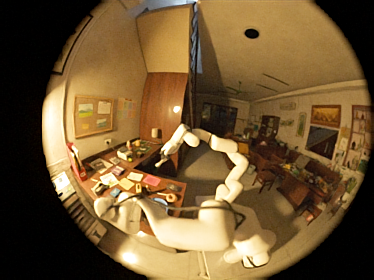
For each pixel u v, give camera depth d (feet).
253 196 4.676
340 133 2.613
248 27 2.976
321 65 2.562
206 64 8.556
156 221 0.388
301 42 2.191
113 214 0.305
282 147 9.495
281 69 5.916
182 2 3.757
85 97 1.369
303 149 6.979
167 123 5.457
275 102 13.258
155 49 3.646
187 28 2.782
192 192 4.811
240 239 0.357
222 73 10.212
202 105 23.308
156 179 2.499
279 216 2.639
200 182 5.902
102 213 0.222
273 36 2.964
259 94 15.121
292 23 1.403
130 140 4.516
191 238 0.302
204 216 0.496
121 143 3.776
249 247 0.249
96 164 1.729
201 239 0.296
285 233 1.403
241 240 0.343
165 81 5.122
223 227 0.375
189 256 1.024
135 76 3.976
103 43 1.146
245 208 0.652
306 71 4.305
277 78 7.726
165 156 2.088
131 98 4.178
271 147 8.890
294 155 7.610
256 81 10.234
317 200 1.567
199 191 4.994
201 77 12.502
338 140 2.767
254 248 0.224
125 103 3.773
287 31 2.089
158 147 5.037
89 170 1.309
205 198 2.571
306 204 2.545
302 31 1.453
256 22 2.459
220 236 0.309
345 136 2.014
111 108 2.858
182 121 6.835
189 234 0.328
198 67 10.908
